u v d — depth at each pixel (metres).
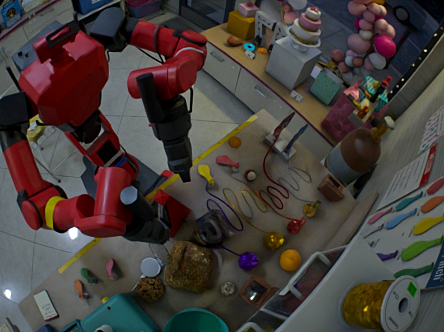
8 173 1.666
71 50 0.541
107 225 0.389
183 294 0.746
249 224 0.871
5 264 1.338
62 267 0.712
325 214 0.917
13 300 1.225
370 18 1.103
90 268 0.733
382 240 0.517
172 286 0.710
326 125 1.619
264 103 1.925
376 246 0.523
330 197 0.897
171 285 0.709
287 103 1.707
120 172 0.446
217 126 2.091
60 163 1.620
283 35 1.691
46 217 0.471
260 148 1.001
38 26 1.552
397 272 0.346
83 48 0.553
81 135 0.874
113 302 0.594
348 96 0.880
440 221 0.322
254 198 0.912
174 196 0.881
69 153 1.835
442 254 0.254
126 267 0.757
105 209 0.401
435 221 0.335
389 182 0.811
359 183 1.128
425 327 0.178
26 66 0.488
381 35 1.150
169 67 0.448
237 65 1.864
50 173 1.568
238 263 0.798
